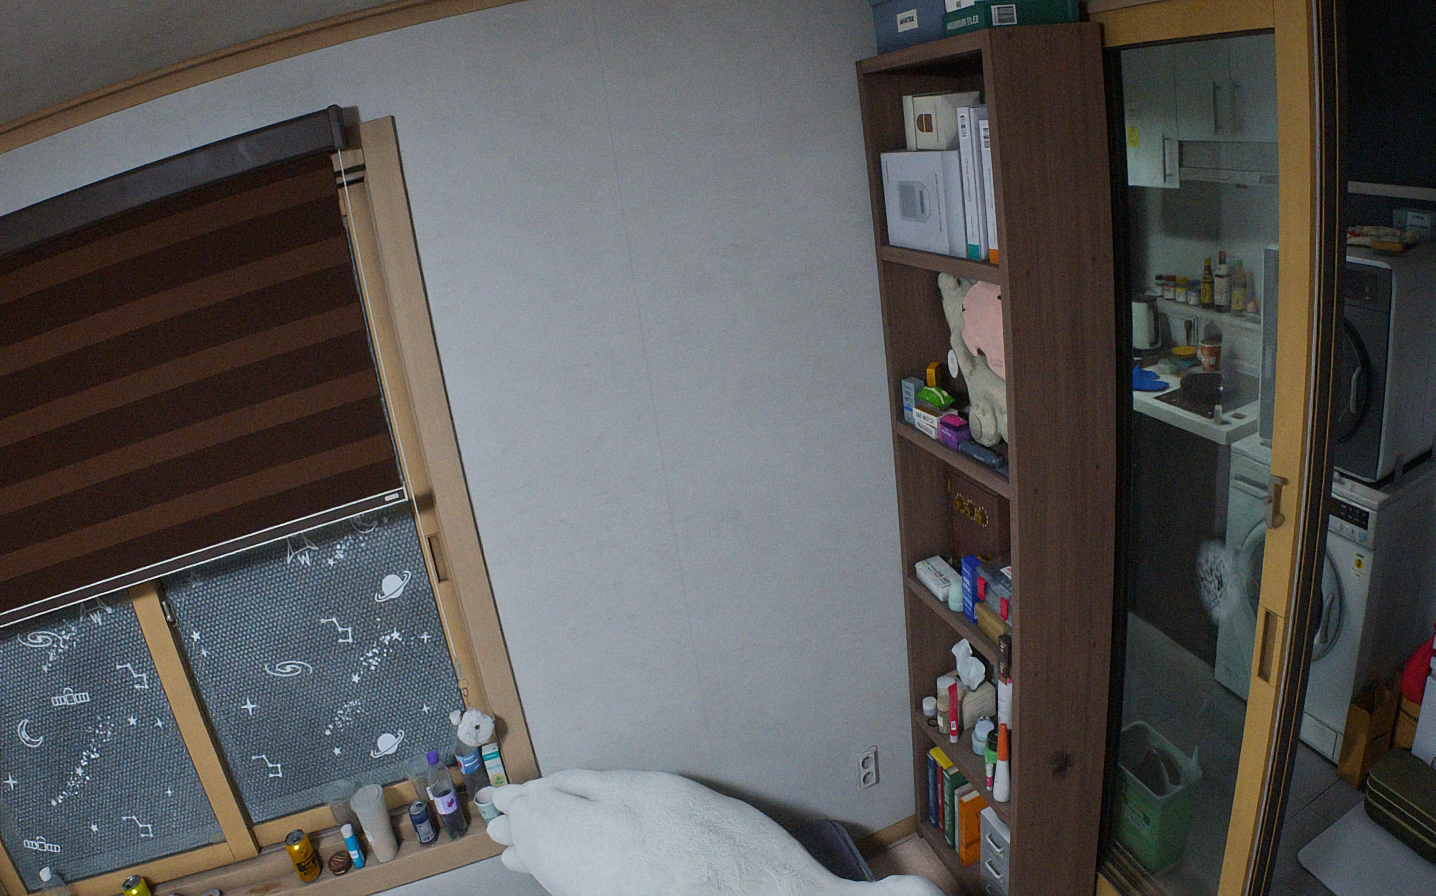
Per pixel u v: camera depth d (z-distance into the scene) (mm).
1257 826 1534
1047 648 1820
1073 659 1859
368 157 1649
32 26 944
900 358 2131
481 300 1814
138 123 1481
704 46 1834
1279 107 1174
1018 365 1610
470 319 1815
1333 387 1285
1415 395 2071
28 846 1808
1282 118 1174
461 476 1876
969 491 2148
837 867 2182
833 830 2316
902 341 2122
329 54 1584
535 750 2113
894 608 2367
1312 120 1127
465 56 1677
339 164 1632
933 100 1713
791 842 1992
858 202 2043
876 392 2183
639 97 1817
